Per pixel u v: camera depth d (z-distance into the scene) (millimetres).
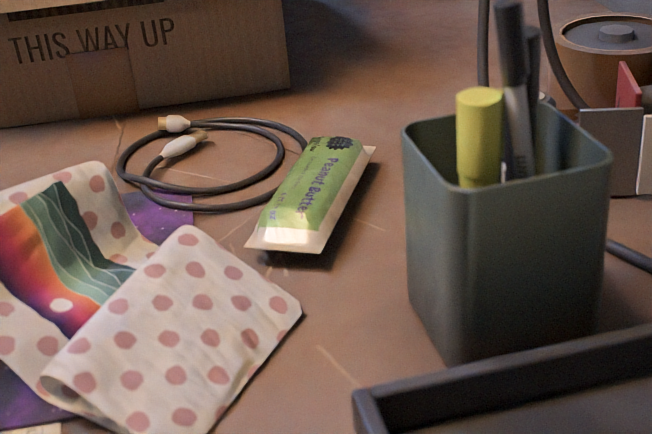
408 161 399
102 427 394
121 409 376
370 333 437
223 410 394
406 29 841
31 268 441
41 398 410
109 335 397
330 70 762
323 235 490
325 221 498
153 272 430
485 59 556
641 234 494
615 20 656
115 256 478
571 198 362
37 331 418
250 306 437
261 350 424
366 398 352
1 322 415
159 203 564
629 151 513
